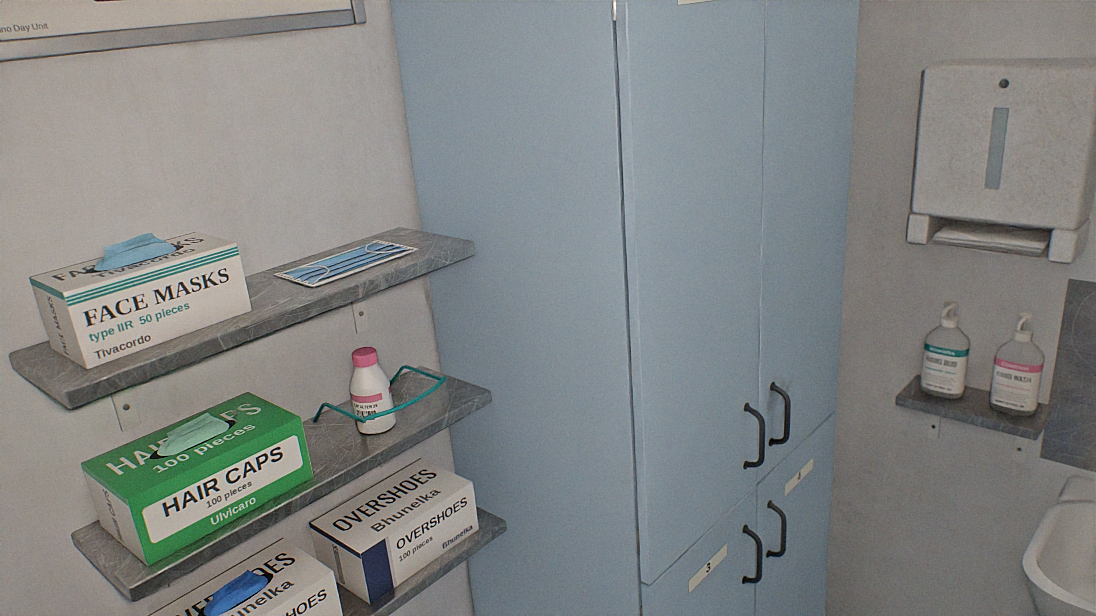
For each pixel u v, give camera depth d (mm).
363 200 1240
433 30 1153
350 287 1047
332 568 1250
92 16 916
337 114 1179
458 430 1432
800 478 1602
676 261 1118
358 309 1267
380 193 1261
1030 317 1530
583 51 994
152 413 1060
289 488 1058
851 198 1746
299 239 1172
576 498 1279
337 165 1195
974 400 1653
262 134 1100
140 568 933
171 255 926
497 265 1224
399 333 1342
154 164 1003
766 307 1350
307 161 1157
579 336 1158
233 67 1053
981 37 1490
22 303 924
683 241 1122
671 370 1163
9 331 920
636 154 1004
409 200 1306
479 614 1588
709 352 1235
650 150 1024
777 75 1230
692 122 1083
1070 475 1634
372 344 1305
